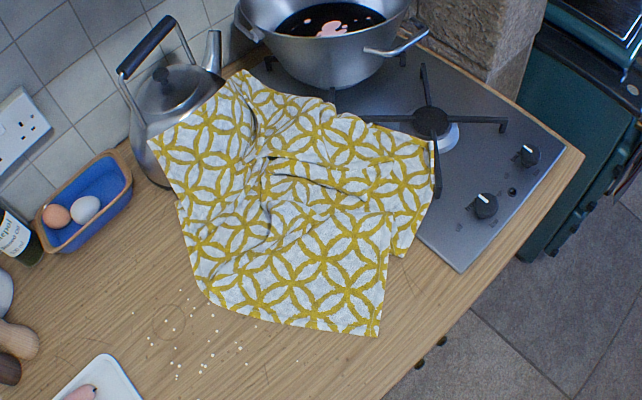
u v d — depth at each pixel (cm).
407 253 56.1
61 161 63.9
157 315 54.8
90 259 60.1
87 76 58.3
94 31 54.1
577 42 79.4
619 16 74.2
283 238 57.6
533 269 144.8
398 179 60.5
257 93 68.5
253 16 62.9
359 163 60.7
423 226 57.0
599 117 79.5
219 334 52.8
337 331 51.4
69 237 61.8
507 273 145.4
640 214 149.6
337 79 64.0
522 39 69.7
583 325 131.4
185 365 51.0
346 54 57.3
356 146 62.0
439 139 61.8
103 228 62.8
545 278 142.5
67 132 61.6
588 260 143.4
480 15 61.5
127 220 63.0
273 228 53.9
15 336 48.6
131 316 54.9
